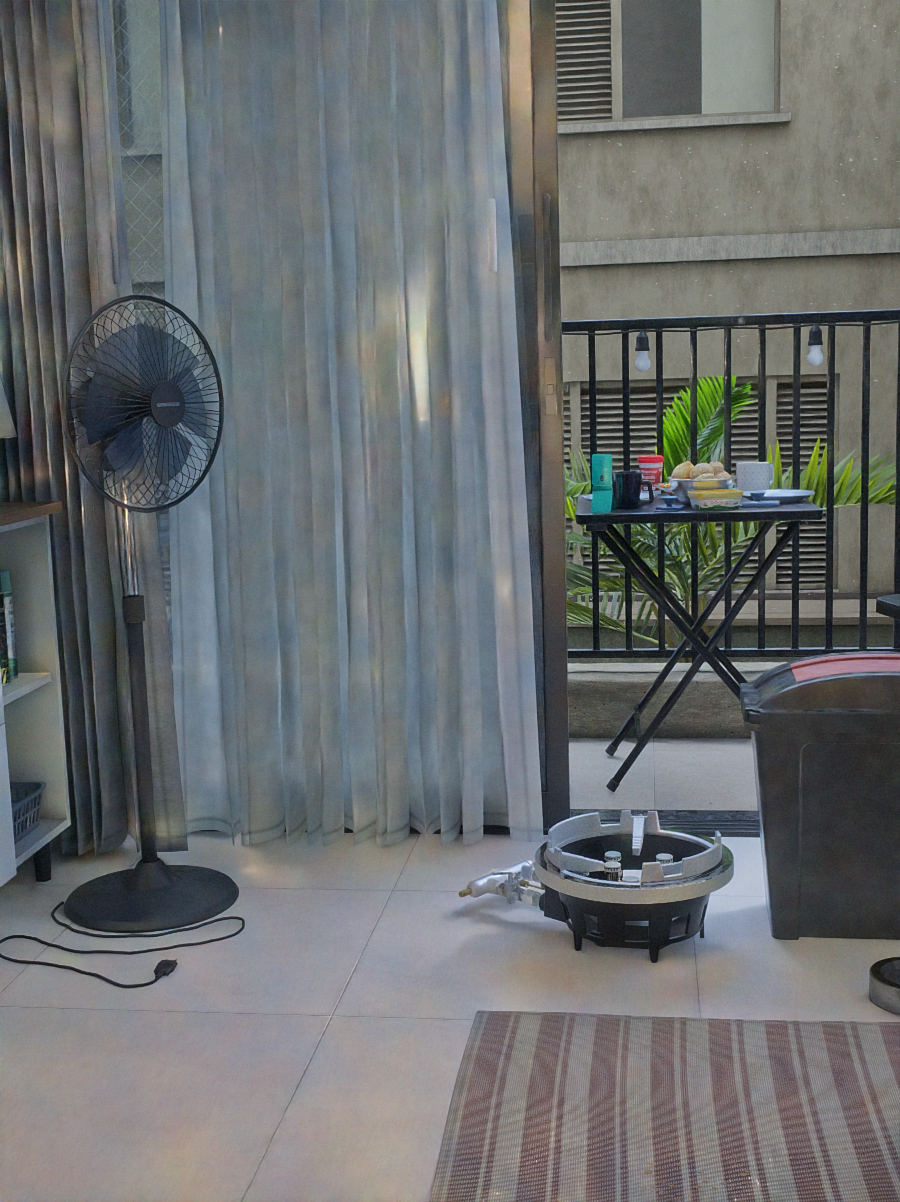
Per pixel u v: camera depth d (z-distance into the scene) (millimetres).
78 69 3083
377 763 3281
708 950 2727
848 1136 2042
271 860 3315
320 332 3184
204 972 2698
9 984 2672
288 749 3324
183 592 3377
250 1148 2075
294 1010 2524
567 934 2826
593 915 2682
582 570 5058
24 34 3067
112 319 2834
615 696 4298
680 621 3646
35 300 3129
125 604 2962
